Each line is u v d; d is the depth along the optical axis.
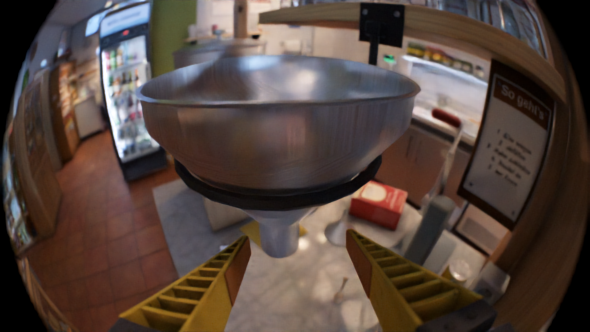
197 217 0.749
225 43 0.489
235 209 0.709
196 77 0.253
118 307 1.058
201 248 0.640
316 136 0.109
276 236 0.275
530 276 0.141
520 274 0.190
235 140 0.107
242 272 0.134
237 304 0.500
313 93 0.304
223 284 0.100
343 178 0.162
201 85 0.264
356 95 0.272
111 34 1.399
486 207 0.279
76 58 2.723
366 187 0.792
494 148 0.245
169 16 1.978
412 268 0.094
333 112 0.104
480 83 1.635
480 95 1.685
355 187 0.168
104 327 0.851
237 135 0.105
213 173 0.137
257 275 0.579
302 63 0.300
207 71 0.263
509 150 0.223
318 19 0.323
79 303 0.890
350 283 0.562
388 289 0.080
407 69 2.299
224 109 0.099
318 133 0.108
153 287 1.292
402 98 0.115
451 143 1.527
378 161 0.196
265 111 0.099
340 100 0.101
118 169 2.539
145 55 1.785
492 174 0.257
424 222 0.498
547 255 0.111
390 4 0.216
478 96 1.709
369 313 0.482
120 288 1.201
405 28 0.240
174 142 0.117
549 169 0.156
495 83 0.211
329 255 0.643
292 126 0.104
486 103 0.239
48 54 1.117
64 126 2.423
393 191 0.775
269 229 0.271
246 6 0.705
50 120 1.995
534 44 0.086
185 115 0.104
